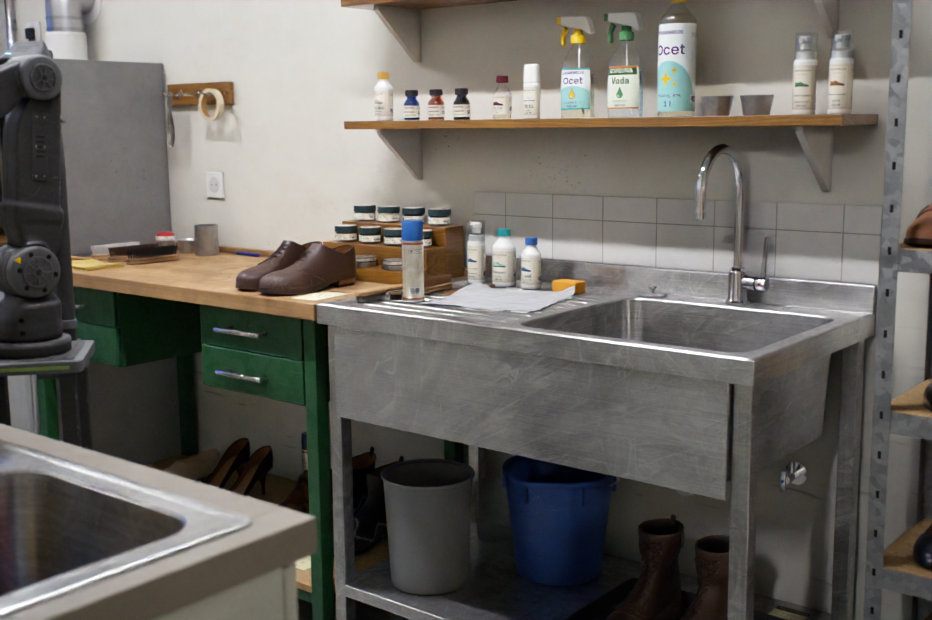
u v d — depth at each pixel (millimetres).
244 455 3541
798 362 2088
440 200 3113
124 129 3702
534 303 2583
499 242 2858
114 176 3689
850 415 2398
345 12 3246
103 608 944
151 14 3805
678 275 2662
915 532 2291
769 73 2475
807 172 2450
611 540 2900
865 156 2368
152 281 3021
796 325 2403
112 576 984
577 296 2711
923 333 2340
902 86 1979
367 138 3256
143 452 3859
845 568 2450
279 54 3441
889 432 2073
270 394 2794
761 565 2642
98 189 3647
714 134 2575
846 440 2411
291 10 3383
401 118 3164
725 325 2506
